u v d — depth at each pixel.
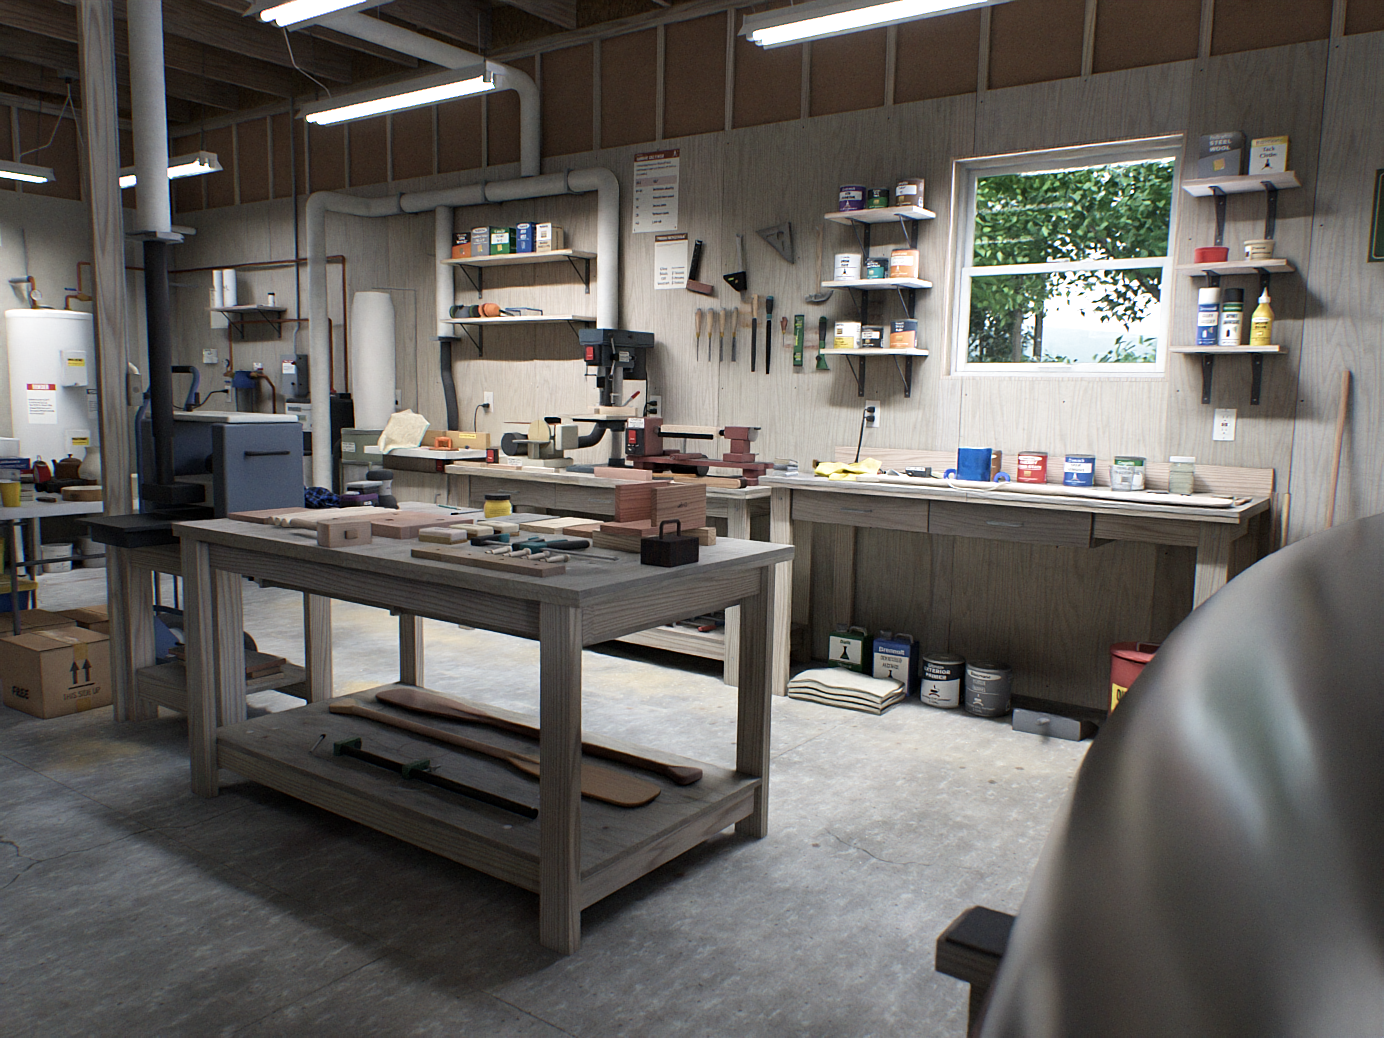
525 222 5.564
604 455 5.579
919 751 3.722
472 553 2.545
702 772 2.915
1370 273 3.547
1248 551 3.798
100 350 3.695
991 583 4.413
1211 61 3.763
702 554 2.723
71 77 6.332
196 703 3.157
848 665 4.533
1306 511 3.720
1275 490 3.770
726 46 4.938
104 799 3.158
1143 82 3.898
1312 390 3.676
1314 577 1.429
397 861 2.785
